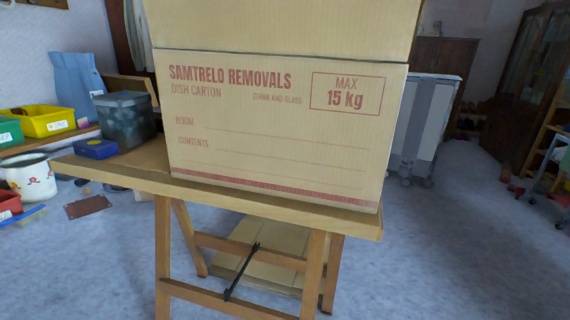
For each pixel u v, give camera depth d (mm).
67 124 1773
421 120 1901
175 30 420
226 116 458
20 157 1737
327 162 442
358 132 409
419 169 2136
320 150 437
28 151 1922
